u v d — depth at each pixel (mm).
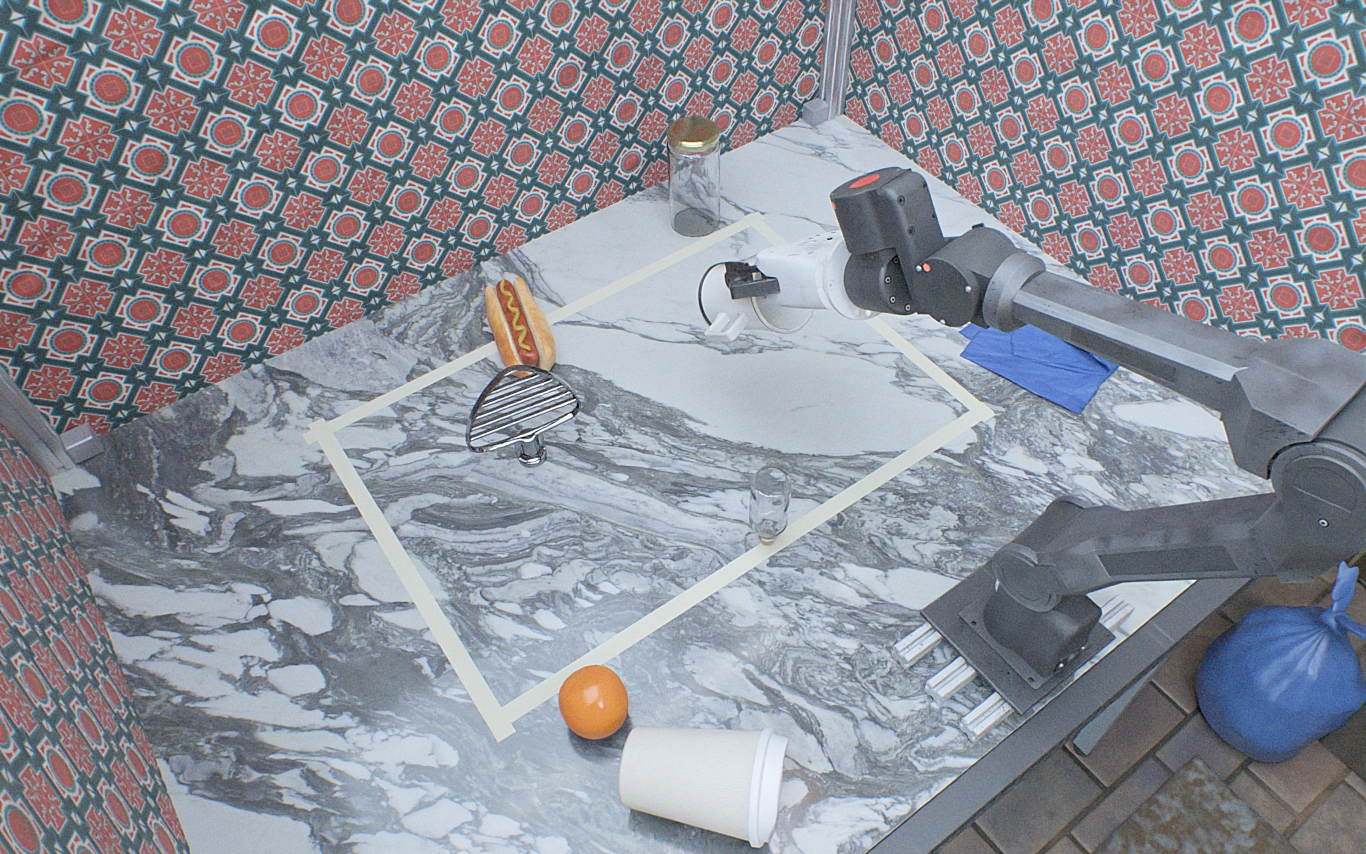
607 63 1188
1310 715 1566
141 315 1037
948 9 1207
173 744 872
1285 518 560
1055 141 1168
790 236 1295
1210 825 1624
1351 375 547
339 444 1085
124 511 1033
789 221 1315
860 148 1416
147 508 1035
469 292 1237
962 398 1112
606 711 831
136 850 696
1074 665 877
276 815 832
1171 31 984
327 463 1069
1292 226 976
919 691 892
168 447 1087
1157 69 1016
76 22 833
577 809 831
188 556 996
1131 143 1084
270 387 1141
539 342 1118
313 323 1175
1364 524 524
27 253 929
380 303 1215
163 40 882
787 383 1131
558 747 865
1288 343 571
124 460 1076
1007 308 667
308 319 1167
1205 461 1051
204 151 967
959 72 1241
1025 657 872
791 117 1449
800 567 976
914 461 1057
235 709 892
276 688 904
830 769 848
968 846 1618
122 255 984
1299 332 1025
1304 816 1643
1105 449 1063
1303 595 1900
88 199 930
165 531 1016
